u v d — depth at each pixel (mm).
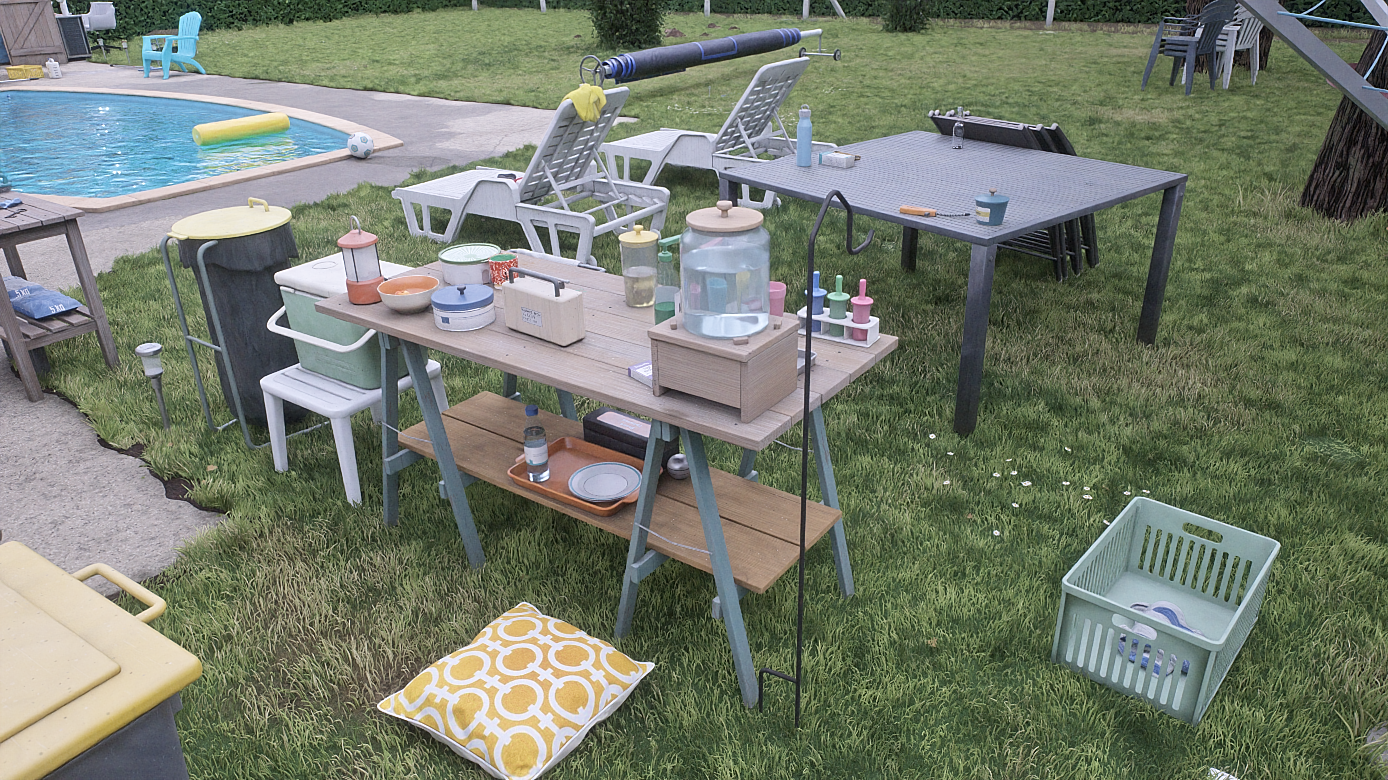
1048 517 3013
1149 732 2177
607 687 2238
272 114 9950
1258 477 3171
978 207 3304
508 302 2450
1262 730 2181
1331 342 4156
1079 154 7682
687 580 2746
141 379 4121
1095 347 4134
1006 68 12286
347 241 2624
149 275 5455
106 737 1096
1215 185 6634
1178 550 2844
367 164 8114
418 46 16866
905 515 3006
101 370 4217
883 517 3009
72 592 1286
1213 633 2499
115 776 1133
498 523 3055
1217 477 3209
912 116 9411
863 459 3316
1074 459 3294
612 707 2261
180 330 4714
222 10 21041
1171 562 2648
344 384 3218
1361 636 2454
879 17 20175
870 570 2797
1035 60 12973
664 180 7194
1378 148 5609
